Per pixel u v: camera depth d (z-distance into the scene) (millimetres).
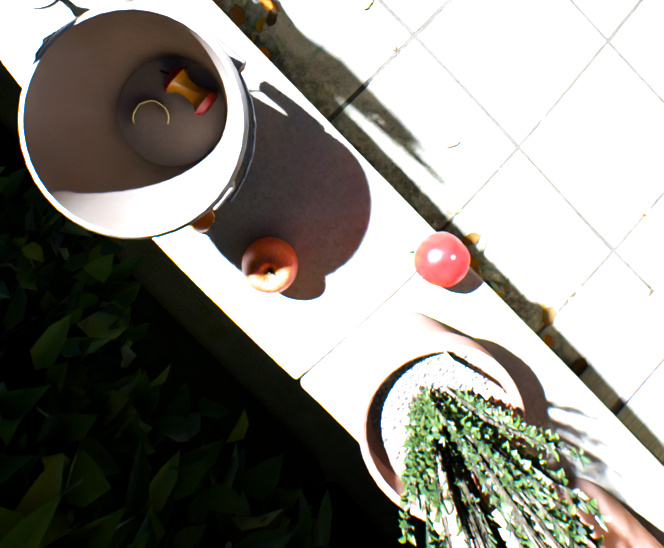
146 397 555
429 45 1082
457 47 1081
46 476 408
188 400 561
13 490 393
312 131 516
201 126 512
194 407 762
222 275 496
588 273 1009
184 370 831
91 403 556
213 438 733
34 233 808
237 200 507
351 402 476
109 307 588
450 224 1029
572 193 1034
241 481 555
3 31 530
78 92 430
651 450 795
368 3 1087
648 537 416
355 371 481
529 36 1083
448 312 489
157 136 511
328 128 517
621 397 880
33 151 355
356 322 489
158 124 513
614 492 464
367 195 507
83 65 420
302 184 509
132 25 403
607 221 1024
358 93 1069
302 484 819
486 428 320
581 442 470
